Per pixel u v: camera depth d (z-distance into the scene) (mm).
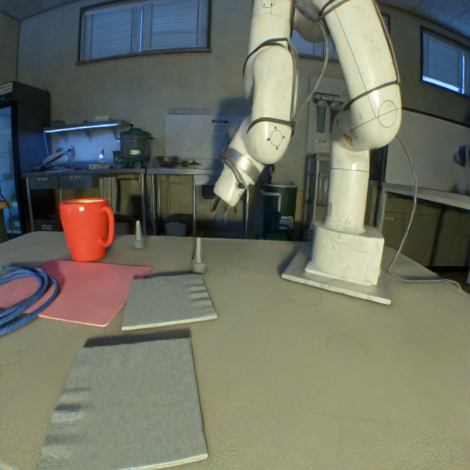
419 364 219
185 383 199
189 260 495
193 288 366
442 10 1985
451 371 202
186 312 305
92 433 143
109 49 2526
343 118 354
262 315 317
